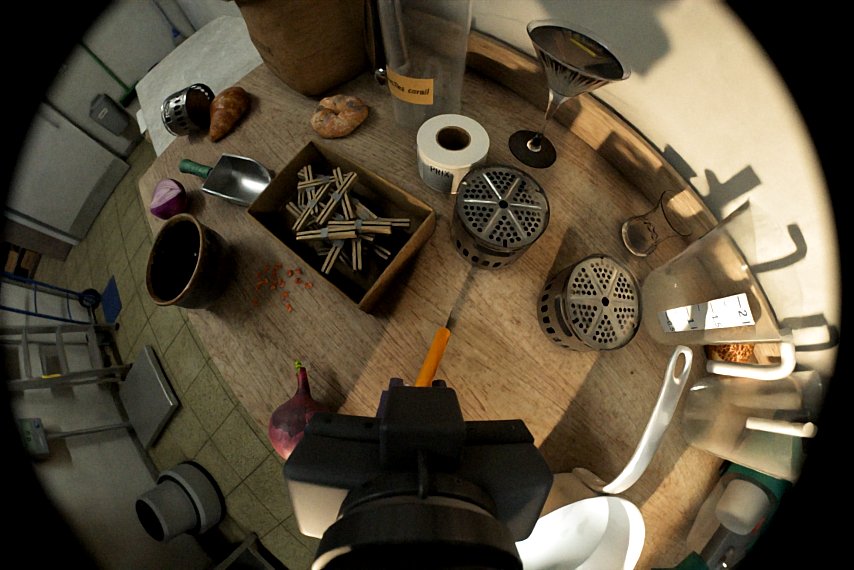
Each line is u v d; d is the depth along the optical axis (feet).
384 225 0.891
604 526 0.753
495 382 0.936
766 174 0.460
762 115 0.346
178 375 3.832
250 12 0.697
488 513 0.234
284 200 1.089
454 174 0.948
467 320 0.984
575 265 0.760
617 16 0.548
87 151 3.504
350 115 1.110
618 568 0.558
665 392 0.547
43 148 2.147
